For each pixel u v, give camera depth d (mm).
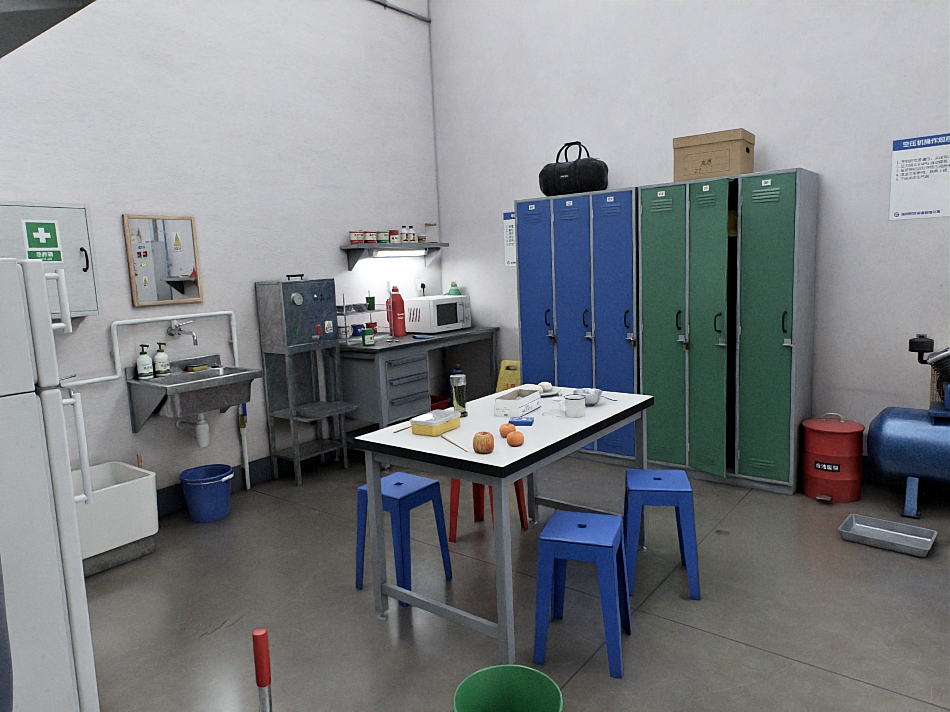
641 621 2505
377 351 4284
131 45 3573
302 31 4427
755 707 2019
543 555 2229
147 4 3630
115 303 3565
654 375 4098
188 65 3823
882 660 2226
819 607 2558
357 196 4873
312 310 4242
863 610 2528
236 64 4059
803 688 2098
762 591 2690
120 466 3499
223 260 4048
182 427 3885
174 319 3774
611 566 2152
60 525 1921
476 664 2282
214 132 3965
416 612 2636
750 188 3611
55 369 1888
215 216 3994
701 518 3441
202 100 3897
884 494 3677
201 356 3966
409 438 2457
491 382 5380
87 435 3489
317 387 4617
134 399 3625
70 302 3211
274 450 4362
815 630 2408
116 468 3531
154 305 3730
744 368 3758
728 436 4103
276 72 4283
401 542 2664
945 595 2617
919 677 2136
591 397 2822
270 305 4148
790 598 2630
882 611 2518
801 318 3650
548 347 4550
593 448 4437
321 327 4306
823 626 2431
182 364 3862
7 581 1824
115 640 2546
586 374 4394
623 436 4287
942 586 2685
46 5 788
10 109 3158
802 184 3501
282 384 4406
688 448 4020
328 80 4614
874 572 2815
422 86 5365
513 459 2143
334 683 2216
